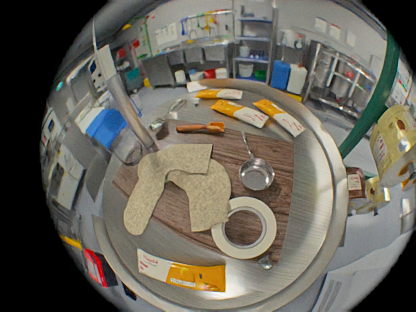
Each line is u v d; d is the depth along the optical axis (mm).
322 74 1317
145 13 992
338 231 154
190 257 172
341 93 1375
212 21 1410
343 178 220
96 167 345
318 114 1744
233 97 460
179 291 114
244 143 337
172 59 1769
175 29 1592
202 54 1654
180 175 266
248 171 286
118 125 377
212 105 453
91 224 590
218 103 427
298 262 156
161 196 247
